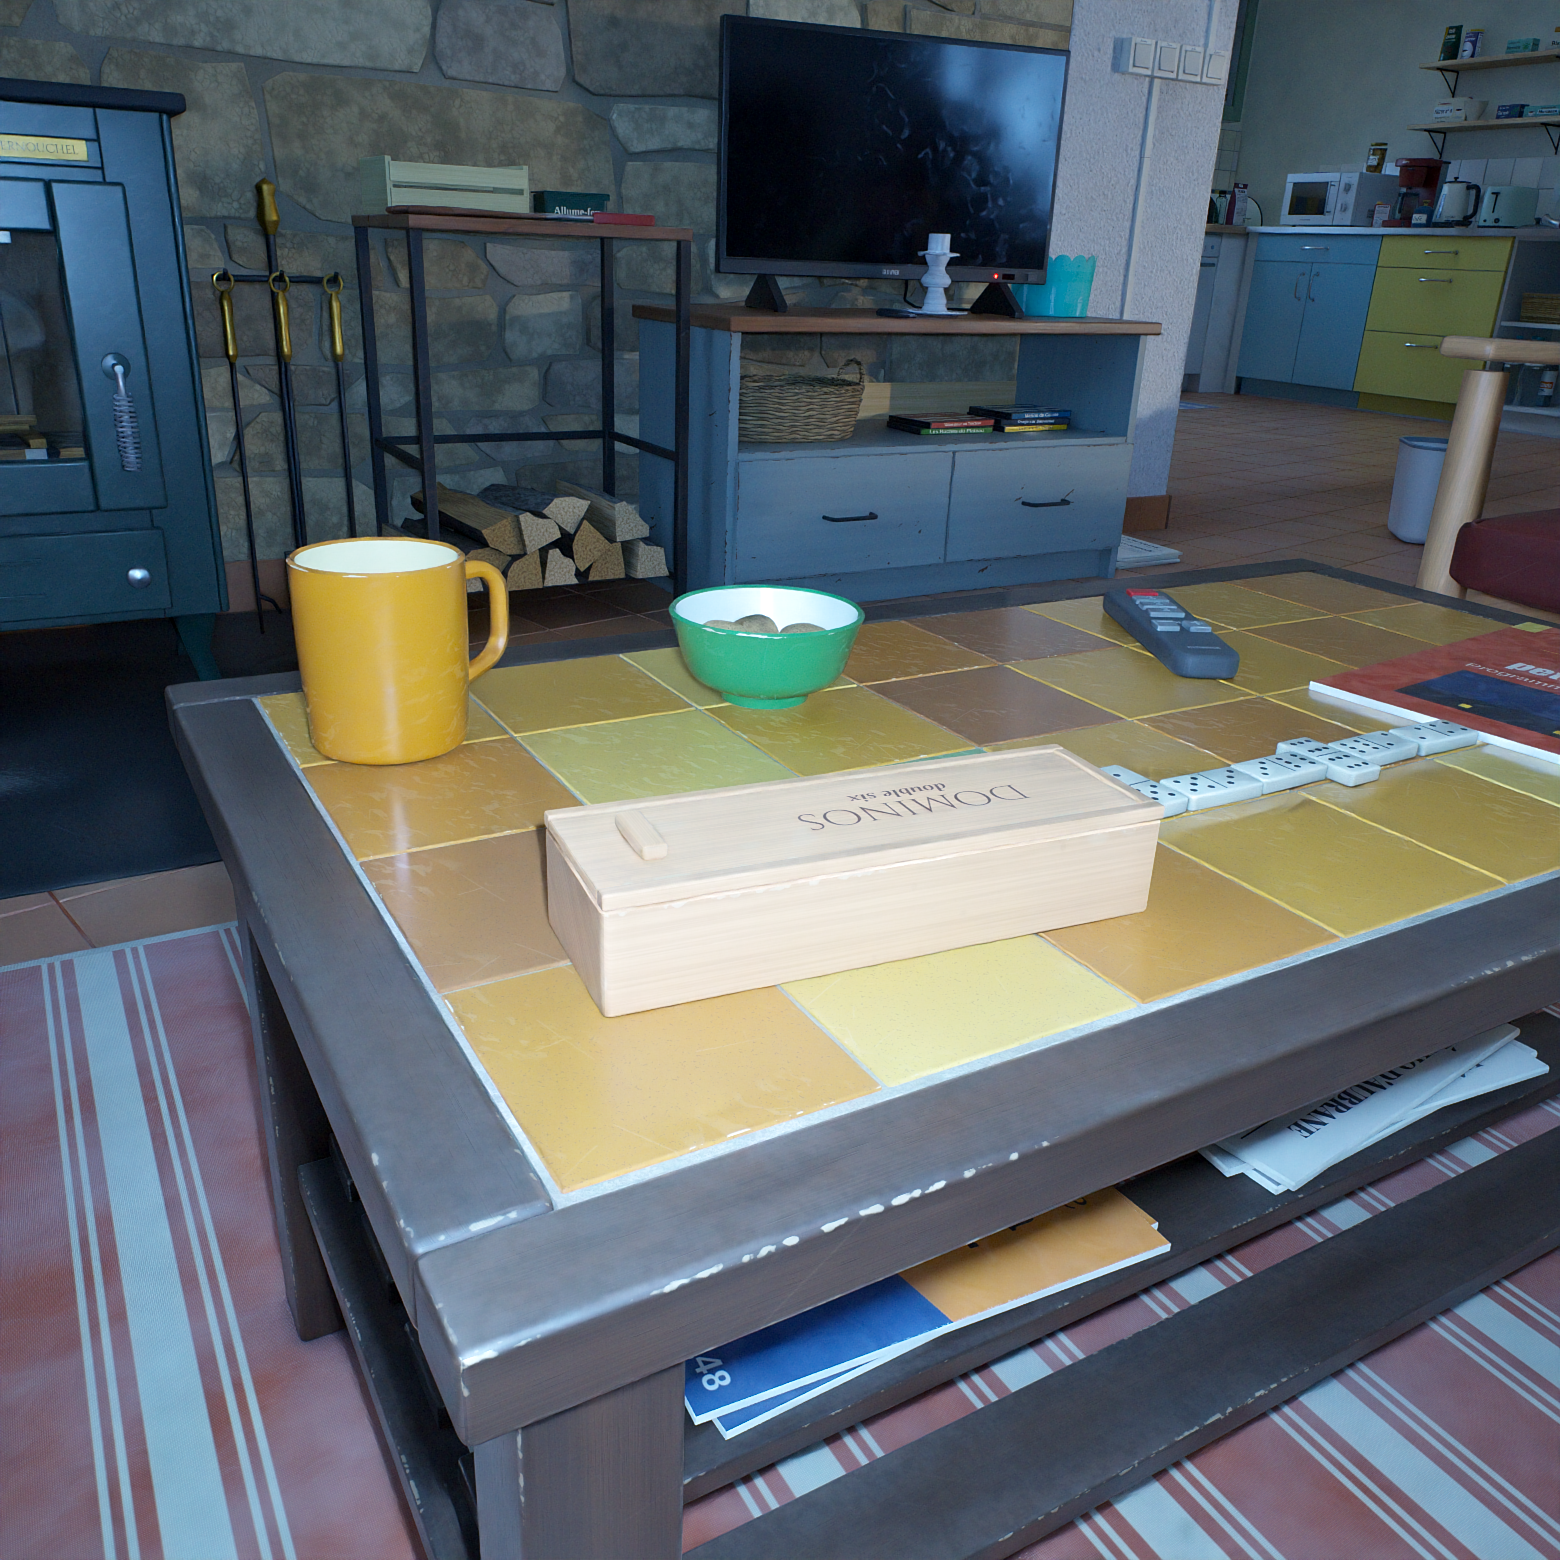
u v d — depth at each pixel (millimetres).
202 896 1407
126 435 1649
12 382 1981
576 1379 317
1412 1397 838
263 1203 962
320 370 2392
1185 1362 657
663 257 2642
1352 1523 752
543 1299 315
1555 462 5279
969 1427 615
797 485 2482
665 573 2468
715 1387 618
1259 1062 424
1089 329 2695
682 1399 370
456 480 2598
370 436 2446
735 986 446
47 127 1569
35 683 2020
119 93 1578
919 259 2651
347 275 2363
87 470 1686
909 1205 358
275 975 480
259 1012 749
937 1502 577
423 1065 402
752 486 2434
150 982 1237
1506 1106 877
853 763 655
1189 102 3161
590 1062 407
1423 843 591
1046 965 474
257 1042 779
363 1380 818
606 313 2577
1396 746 686
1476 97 6611
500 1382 305
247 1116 1056
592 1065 406
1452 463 1532
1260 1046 430
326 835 552
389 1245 351
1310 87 7401
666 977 433
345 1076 395
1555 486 4665
